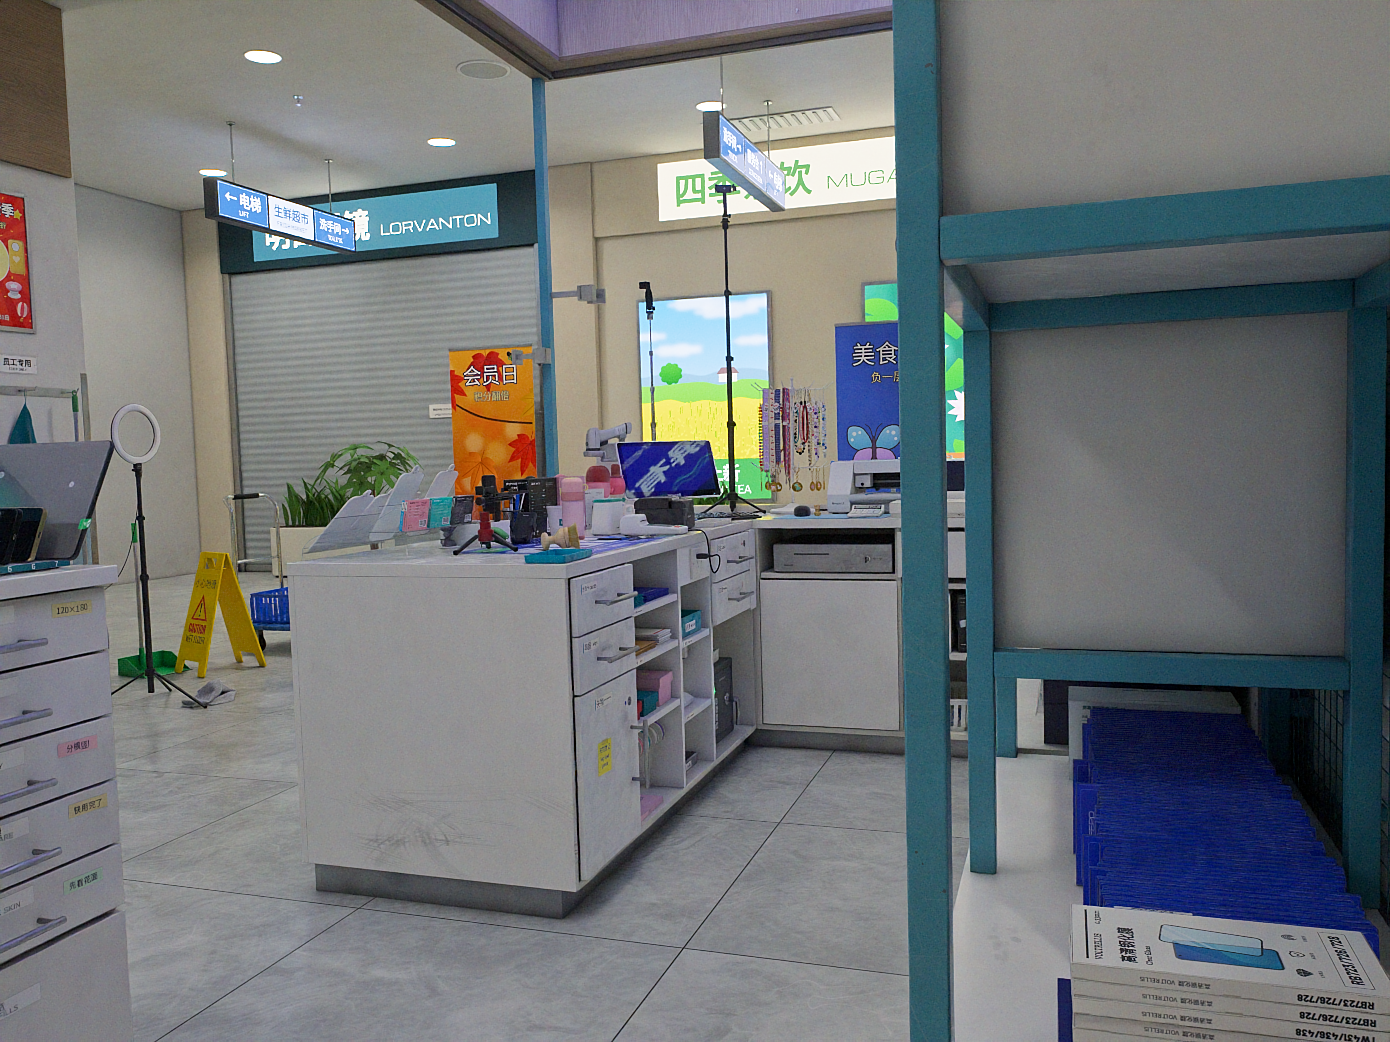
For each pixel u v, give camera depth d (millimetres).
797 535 4230
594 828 2469
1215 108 727
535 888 2471
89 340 9570
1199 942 806
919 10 751
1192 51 728
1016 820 1453
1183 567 1215
